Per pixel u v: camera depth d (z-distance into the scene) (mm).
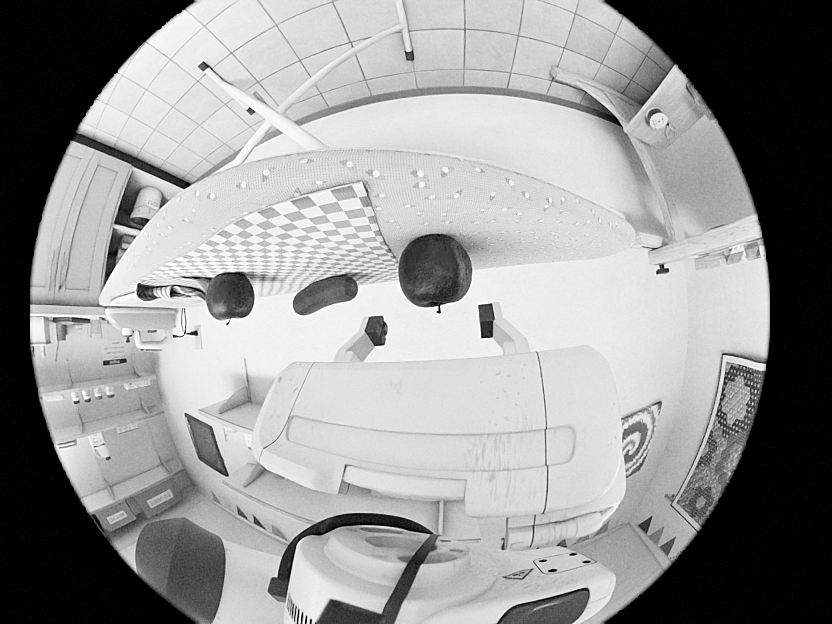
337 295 293
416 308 614
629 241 153
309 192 101
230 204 93
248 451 731
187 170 736
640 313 475
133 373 721
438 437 82
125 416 526
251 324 716
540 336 551
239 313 226
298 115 687
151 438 717
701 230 242
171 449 868
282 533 718
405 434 87
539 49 288
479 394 87
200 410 539
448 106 601
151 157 462
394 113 636
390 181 103
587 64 243
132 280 148
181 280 205
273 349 696
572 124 509
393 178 102
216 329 758
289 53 342
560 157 530
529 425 70
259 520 747
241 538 628
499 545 533
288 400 116
